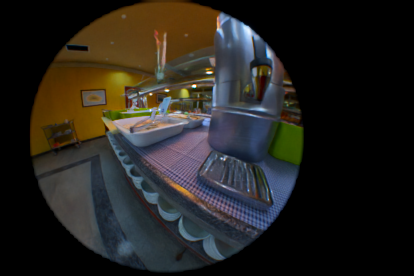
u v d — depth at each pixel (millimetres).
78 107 1790
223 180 97
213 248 108
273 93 79
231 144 166
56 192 494
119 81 2546
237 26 62
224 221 56
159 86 1046
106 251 227
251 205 58
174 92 5047
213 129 221
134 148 226
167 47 1521
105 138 2604
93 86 1943
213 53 1843
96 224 405
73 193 606
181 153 205
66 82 1259
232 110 149
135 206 686
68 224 276
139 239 383
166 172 141
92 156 1489
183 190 105
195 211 87
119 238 356
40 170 635
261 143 119
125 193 826
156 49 1597
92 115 2219
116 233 390
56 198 428
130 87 3006
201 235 160
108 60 1717
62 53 657
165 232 458
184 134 352
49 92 961
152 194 319
